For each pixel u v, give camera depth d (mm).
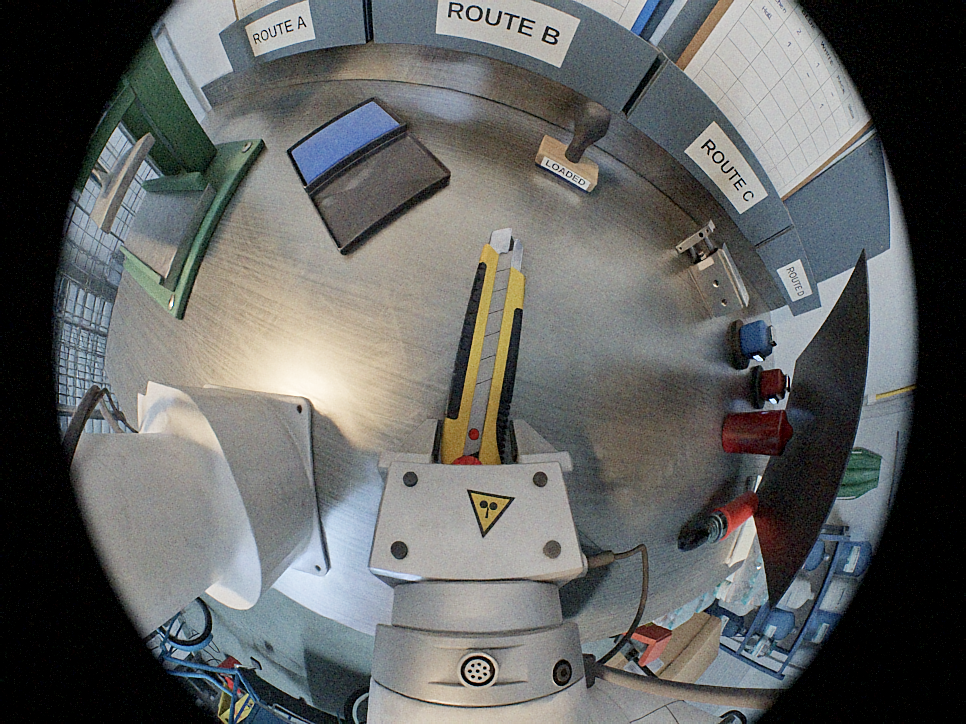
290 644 527
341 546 129
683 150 162
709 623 538
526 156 213
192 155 101
